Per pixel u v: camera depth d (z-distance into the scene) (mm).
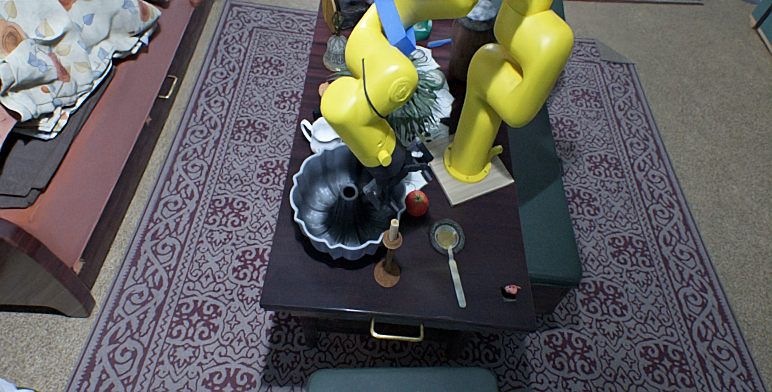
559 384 1510
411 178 1156
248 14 2399
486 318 972
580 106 2230
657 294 1718
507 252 1063
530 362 1538
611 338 1611
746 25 2670
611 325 1636
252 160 1893
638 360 1579
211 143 1923
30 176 1214
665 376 1560
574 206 1903
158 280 1587
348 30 1456
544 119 1569
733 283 1779
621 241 1829
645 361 1580
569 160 2038
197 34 2209
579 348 1580
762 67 2480
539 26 821
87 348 1459
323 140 1094
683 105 2290
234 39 2285
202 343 1485
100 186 1469
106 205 1573
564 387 1507
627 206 1925
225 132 1962
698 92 2347
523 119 916
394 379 1064
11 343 1461
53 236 1286
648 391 1528
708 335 1652
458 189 1136
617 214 1898
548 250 1284
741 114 2281
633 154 2085
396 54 662
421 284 1000
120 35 1479
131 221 1707
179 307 1542
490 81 927
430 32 1463
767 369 1614
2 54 1084
